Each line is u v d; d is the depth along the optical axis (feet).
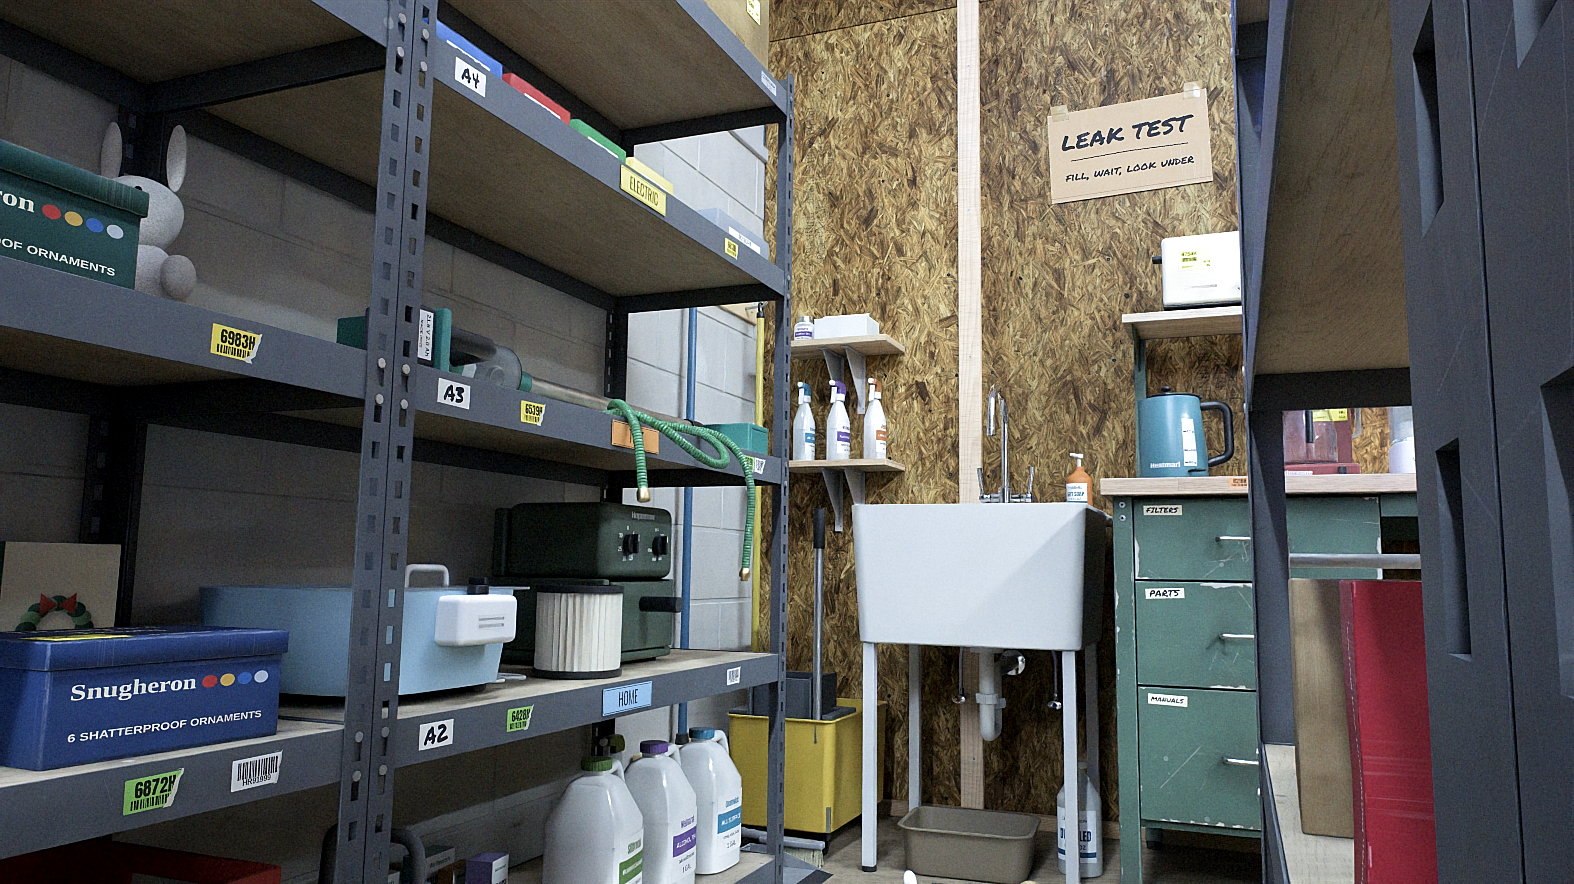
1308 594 2.553
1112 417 9.902
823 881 7.987
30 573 3.871
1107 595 9.738
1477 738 0.306
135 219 3.326
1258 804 6.895
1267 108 1.663
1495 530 0.277
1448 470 0.352
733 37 7.159
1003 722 9.957
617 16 6.872
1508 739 0.271
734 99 8.063
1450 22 0.309
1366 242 2.398
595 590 5.757
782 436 7.703
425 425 5.788
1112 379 9.942
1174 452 8.091
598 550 6.349
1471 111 0.288
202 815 5.062
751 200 11.226
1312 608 2.546
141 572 4.819
